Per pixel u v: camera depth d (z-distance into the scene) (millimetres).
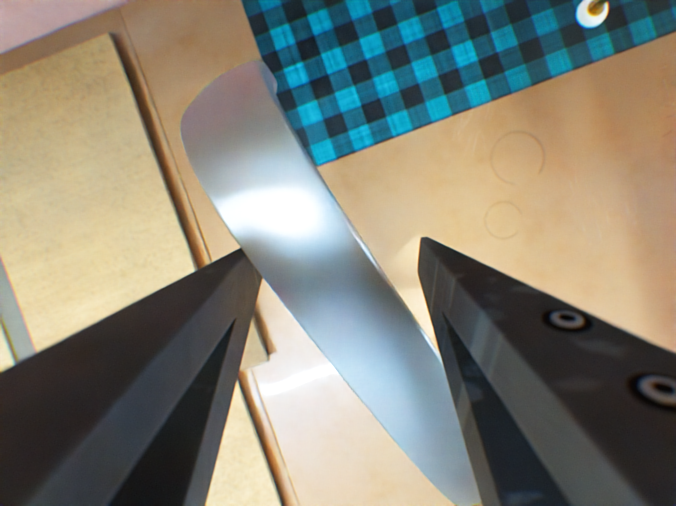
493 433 70
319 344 93
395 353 94
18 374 52
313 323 91
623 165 398
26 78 414
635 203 399
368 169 413
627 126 397
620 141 398
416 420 102
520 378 53
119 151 412
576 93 399
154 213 412
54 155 416
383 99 408
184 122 89
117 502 66
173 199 425
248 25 415
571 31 395
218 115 85
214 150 84
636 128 397
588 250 403
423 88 405
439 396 99
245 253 86
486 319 62
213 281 77
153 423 55
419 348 94
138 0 420
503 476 67
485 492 70
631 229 400
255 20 413
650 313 402
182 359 63
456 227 410
